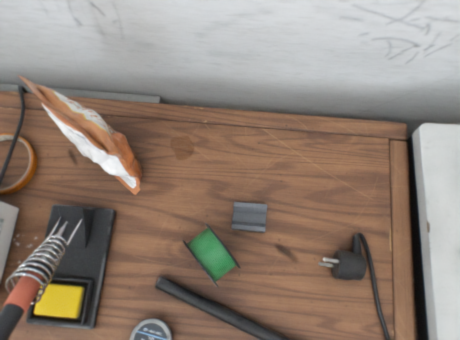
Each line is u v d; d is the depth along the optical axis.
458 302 0.475
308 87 0.645
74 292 0.479
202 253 0.457
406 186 0.548
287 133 0.570
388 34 0.502
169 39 0.553
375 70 0.582
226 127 0.573
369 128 0.573
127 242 0.524
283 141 0.567
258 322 0.496
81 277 0.499
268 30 0.515
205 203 0.540
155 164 0.556
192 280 0.510
